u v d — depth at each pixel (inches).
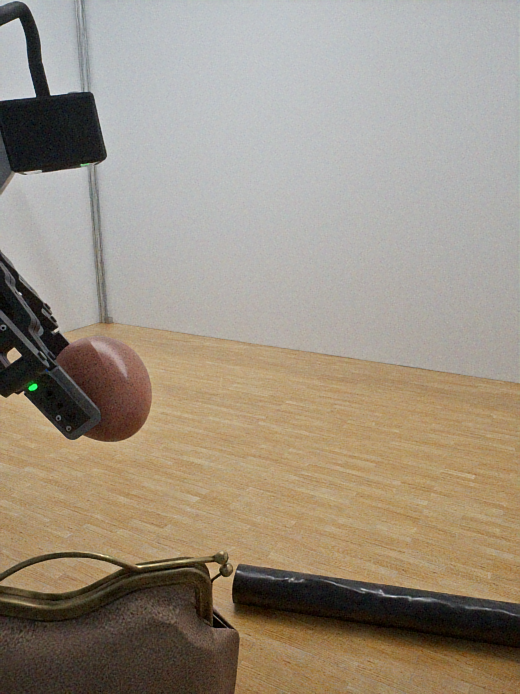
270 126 53.65
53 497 30.67
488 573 24.91
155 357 55.54
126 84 59.90
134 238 64.57
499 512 29.57
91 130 10.82
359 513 29.39
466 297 49.26
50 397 11.33
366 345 54.70
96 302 68.46
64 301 63.91
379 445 37.09
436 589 23.89
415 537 27.42
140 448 36.42
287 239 55.76
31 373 10.34
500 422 40.85
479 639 20.65
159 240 63.01
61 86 59.49
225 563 15.57
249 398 45.08
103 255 67.37
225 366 52.95
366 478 32.90
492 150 45.47
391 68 47.43
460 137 46.31
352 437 38.24
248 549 26.42
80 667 14.14
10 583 24.06
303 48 50.39
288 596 21.89
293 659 20.32
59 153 10.74
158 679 14.46
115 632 14.41
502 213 46.28
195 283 62.20
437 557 25.95
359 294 53.73
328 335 56.31
